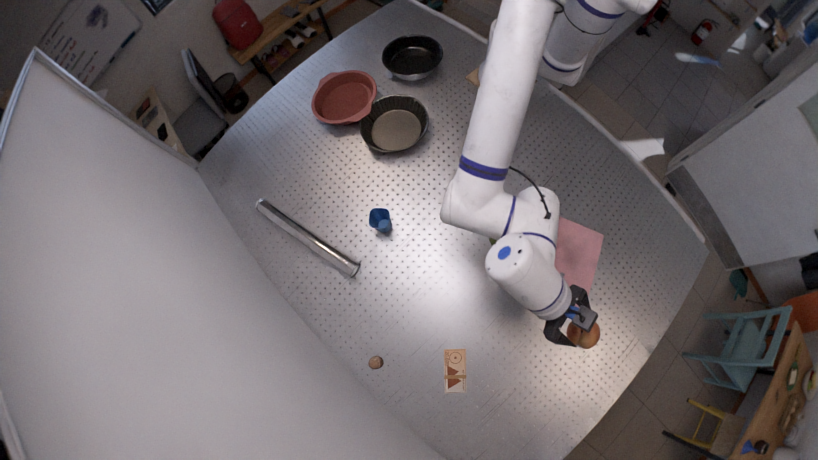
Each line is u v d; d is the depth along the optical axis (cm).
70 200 28.8
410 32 122.4
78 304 22.7
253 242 106.1
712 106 214.1
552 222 62.3
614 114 208.5
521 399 96.2
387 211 98.5
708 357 148.7
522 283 54.7
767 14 272.3
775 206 116.3
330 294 103.8
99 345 23.2
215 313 57.9
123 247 40.1
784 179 101.6
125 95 124.9
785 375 99.9
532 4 41.6
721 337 177.4
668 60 222.5
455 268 104.0
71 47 60.1
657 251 104.3
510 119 53.2
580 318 59.5
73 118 35.7
